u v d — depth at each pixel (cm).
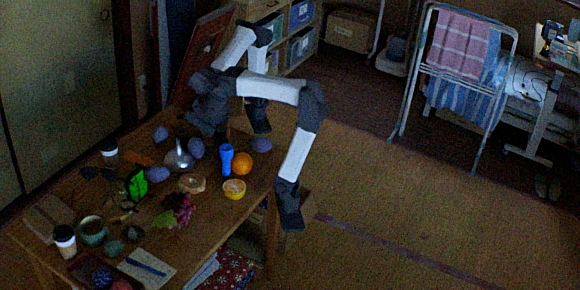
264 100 190.7
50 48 227.2
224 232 150.1
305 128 134.7
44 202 147.5
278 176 149.2
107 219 149.9
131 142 181.9
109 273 129.1
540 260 240.5
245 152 182.2
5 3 189.2
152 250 141.8
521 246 248.7
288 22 340.2
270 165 177.3
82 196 156.8
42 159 249.3
